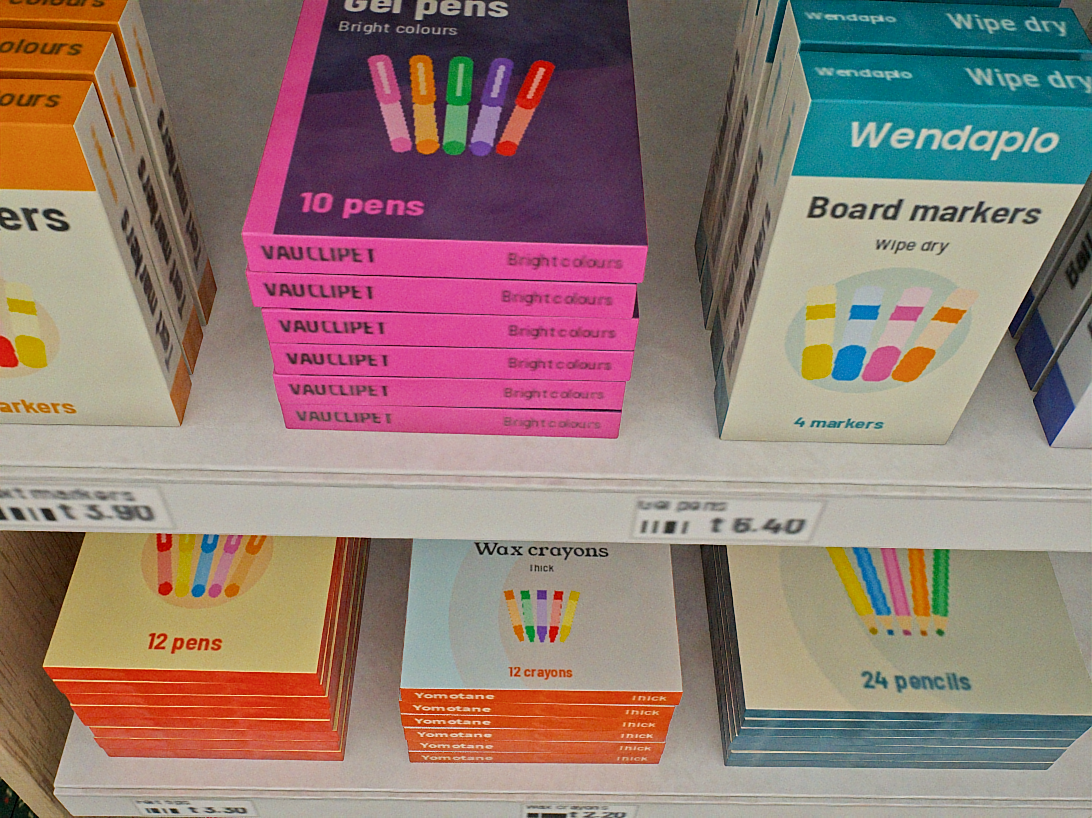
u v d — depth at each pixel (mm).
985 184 291
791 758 602
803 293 323
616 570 580
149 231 338
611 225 313
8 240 307
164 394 359
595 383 355
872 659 574
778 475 371
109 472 362
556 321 332
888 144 281
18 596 585
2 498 370
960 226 303
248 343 399
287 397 360
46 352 343
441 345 341
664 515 378
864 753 598
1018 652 580
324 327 334
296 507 374
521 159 331
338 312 329
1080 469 377
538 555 584
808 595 597
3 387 356
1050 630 589
